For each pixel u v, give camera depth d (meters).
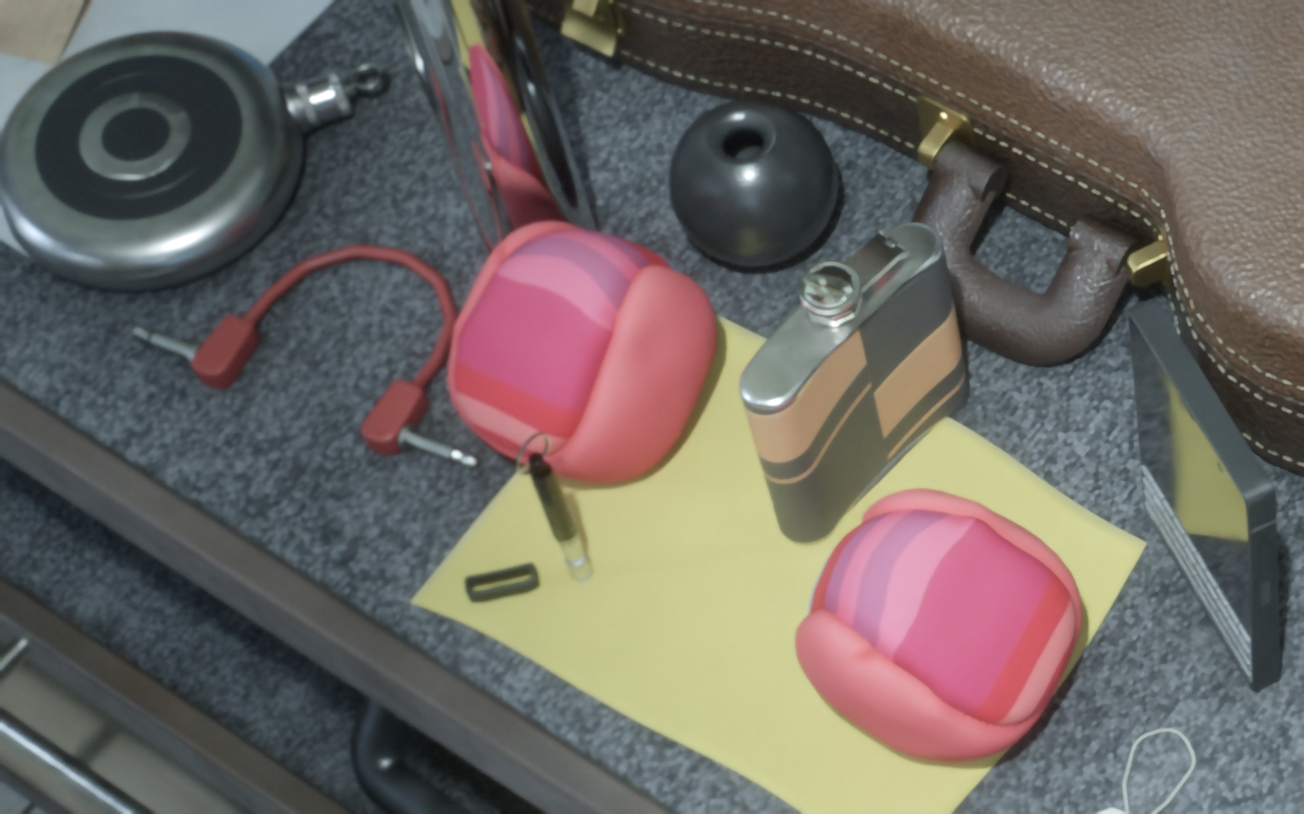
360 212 1.306
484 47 1.143
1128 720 1.177
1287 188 1.175
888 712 1.119
